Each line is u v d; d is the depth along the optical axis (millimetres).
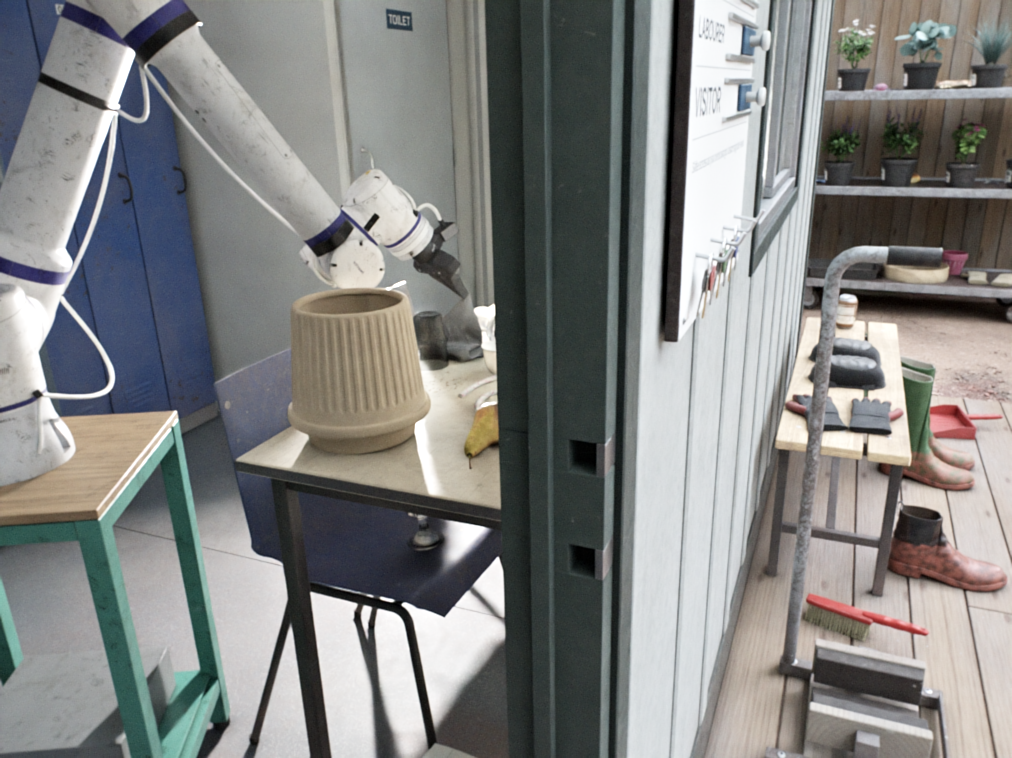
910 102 4840
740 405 1601
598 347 631
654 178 679
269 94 2886
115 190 2834
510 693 786
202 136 3058
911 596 2139
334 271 1420
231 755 1678
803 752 1623
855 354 2488
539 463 671
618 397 672
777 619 2060
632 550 761
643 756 995
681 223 754
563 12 558
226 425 1465
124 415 1511
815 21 2354
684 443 1018
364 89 2965
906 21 4717
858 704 1602
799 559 1762
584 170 589
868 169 5045
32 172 1332
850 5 4796
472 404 1498
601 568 698
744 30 945
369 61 2975
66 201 1375
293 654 1976
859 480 2765
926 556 2186
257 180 1367
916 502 2613
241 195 3078
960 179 4373
